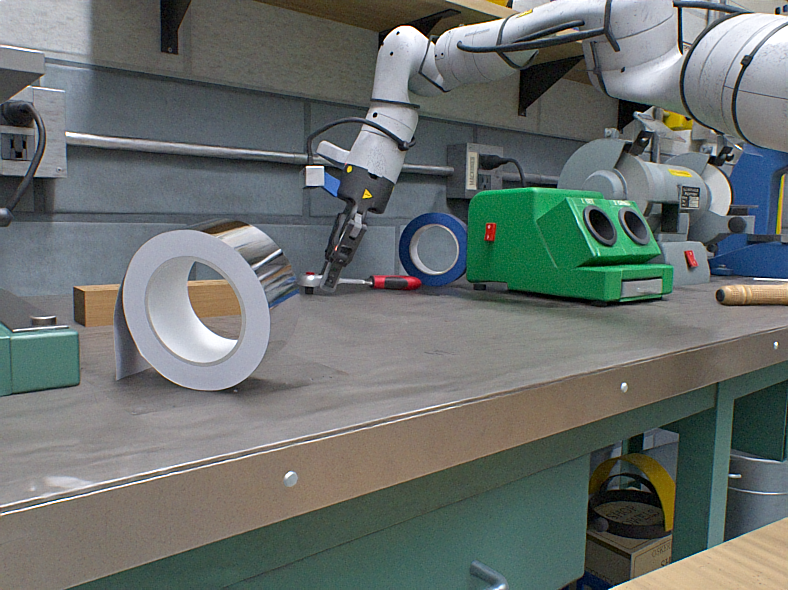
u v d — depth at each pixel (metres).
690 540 0.716
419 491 0.422
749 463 1.640
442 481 0.435
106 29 0.860
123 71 0.879
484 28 0.779
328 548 0.388
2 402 0.366
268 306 0.371
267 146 1.023
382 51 0.879
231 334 0.587
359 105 1.129
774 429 0.867
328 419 0.348
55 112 0.781
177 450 0.298
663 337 0.618
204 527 0.291
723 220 1.226
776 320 0.743
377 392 0.404
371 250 1.172
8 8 0.789
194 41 0.934
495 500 0.483
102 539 0.263
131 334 0.403
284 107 1.036
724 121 0.494
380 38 1.135
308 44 1.053
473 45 0.784
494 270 0.955
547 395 0.444
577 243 0.842
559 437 0.515
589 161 1.105
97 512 0.261
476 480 0.456
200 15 0.937
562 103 1.482
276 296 0.381
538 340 0.589
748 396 0.891
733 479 1.664
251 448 0.303
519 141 1.400
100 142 0.847
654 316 0.755
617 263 0.895
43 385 0.391
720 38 0.494
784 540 0.513
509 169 1.387
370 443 0.348
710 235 1.246
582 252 0.837
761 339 0.669
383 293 0.927
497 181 1.286
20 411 0.351
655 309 0.816
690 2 0.638
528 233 0.904
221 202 0.982
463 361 0.496
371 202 0.872
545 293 0.888
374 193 0.872
